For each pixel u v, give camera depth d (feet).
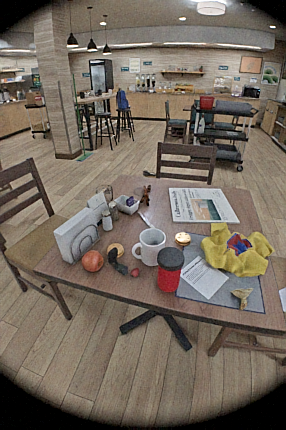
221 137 9.369
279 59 17.214
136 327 3.756
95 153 12.405
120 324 3.801
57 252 2.195
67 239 1.913
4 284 4.442
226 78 17.987
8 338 3.387
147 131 17.426
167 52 19.445
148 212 2.863
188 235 2.373
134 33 16.781
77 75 22.688
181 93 19.439
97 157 11.788
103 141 14.713
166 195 3.275
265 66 17.930
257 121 21.044
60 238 1.871
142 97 20.593
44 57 8.611
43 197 4.183
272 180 9.332
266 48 15.260
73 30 16.443
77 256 2.122
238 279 1.902
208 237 2.226
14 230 6.143
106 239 2.385
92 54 21.032
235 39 15.273
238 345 2.869
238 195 3.290
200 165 4.682
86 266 1.878
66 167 10.507
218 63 18.934
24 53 17.565
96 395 2.735
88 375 2.999
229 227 2.585
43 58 8.646
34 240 3.676
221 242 2.213
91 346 3.421
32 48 15.696
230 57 18.354
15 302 4.071
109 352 3.346
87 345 3.433
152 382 2.942
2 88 16.789
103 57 21.001
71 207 7.290
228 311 1.629
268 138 16.359
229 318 1.575
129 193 3.325
